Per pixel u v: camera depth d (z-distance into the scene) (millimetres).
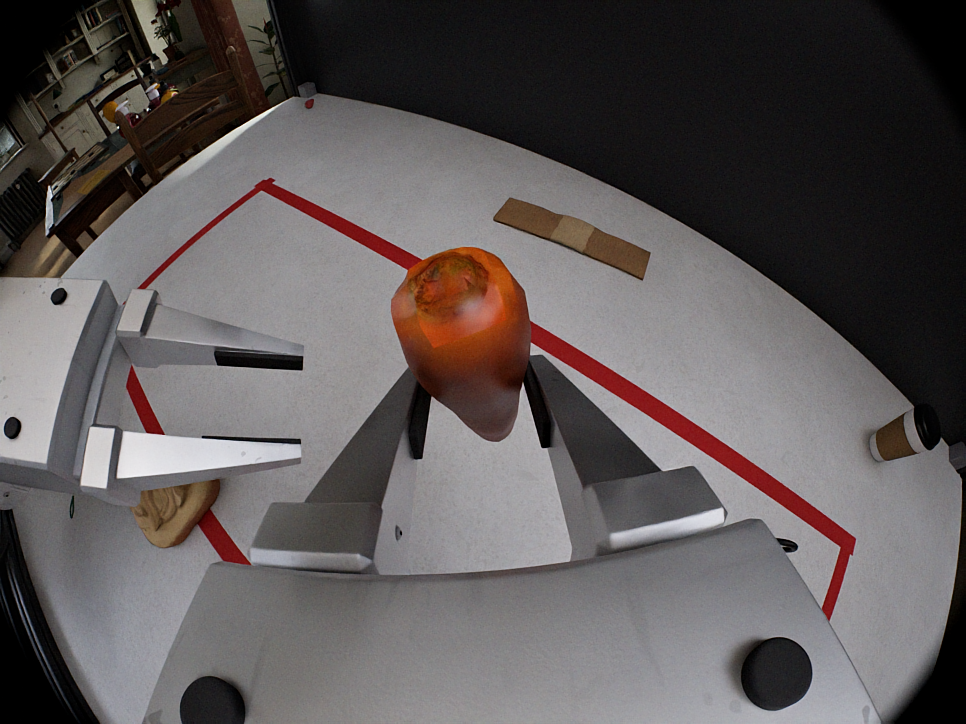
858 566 259
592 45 371
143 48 1971
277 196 528
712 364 389
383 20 493
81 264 482
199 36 1492
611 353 392
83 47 1335
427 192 520
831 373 388
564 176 551
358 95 703
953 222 182
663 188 488
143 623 224
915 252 251
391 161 566
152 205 555
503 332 59
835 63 191
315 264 449
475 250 61
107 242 508
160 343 89
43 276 1528
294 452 98
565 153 551
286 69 689
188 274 447
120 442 67
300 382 368
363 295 423
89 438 61
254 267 449
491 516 311
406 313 59
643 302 428
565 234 467
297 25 584
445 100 596
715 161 398
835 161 274
